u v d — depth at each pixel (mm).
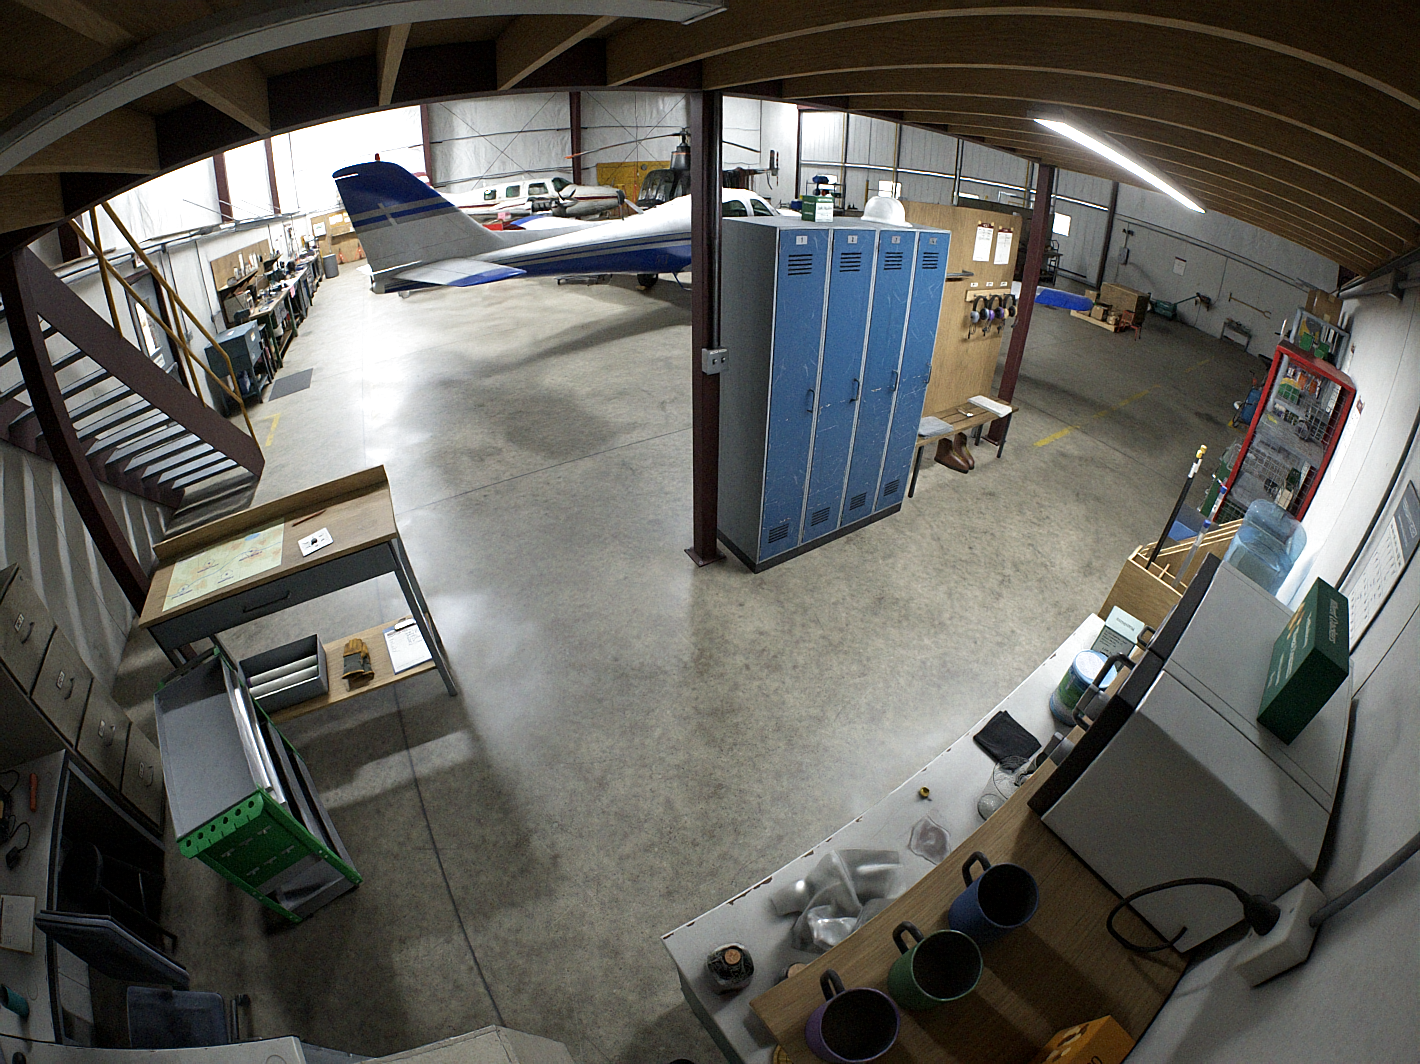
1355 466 963
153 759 1693
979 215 3172
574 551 3292
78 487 1226
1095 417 5099
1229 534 1894
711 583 3064
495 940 1512
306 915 1386
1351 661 436
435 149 16980
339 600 2890
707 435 2767
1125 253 11950
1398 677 300
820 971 494
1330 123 337
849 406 2817
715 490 2988
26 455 1600
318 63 1085
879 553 3264
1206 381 6835
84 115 283
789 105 20993
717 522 3323
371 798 1918
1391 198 383
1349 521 846
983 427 4736
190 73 375
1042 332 7874
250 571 1647
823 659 2609
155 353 3701
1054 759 616
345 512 1957
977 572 3102
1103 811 512
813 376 2575
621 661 2609
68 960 714
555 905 1646
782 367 2448
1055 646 2588
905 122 2362
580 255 6058
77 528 2096
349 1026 1131
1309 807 302
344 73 1167
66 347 2065
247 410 5497
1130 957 424
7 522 1371
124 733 1534
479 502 3728
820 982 461
